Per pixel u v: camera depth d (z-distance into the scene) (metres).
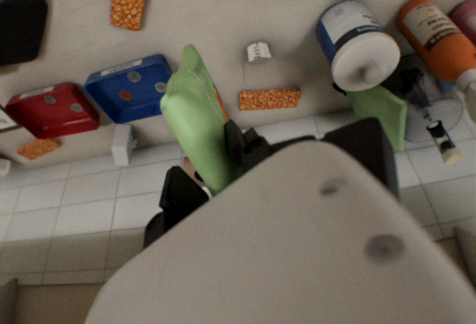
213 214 0.076
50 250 0.545
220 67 0.468
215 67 0.467
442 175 0.456
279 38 0.428
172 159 0.606
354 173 0.055
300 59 0.464
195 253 0.065
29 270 0.529
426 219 0.425
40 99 0.489
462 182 0.441
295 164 0.069
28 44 0.372
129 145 0.559
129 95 0.499
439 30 0.326
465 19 0.362
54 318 0.470
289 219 0.054
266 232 0.055
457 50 0.305
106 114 0.499
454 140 0.486
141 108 0.526
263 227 0.056
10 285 0.501
